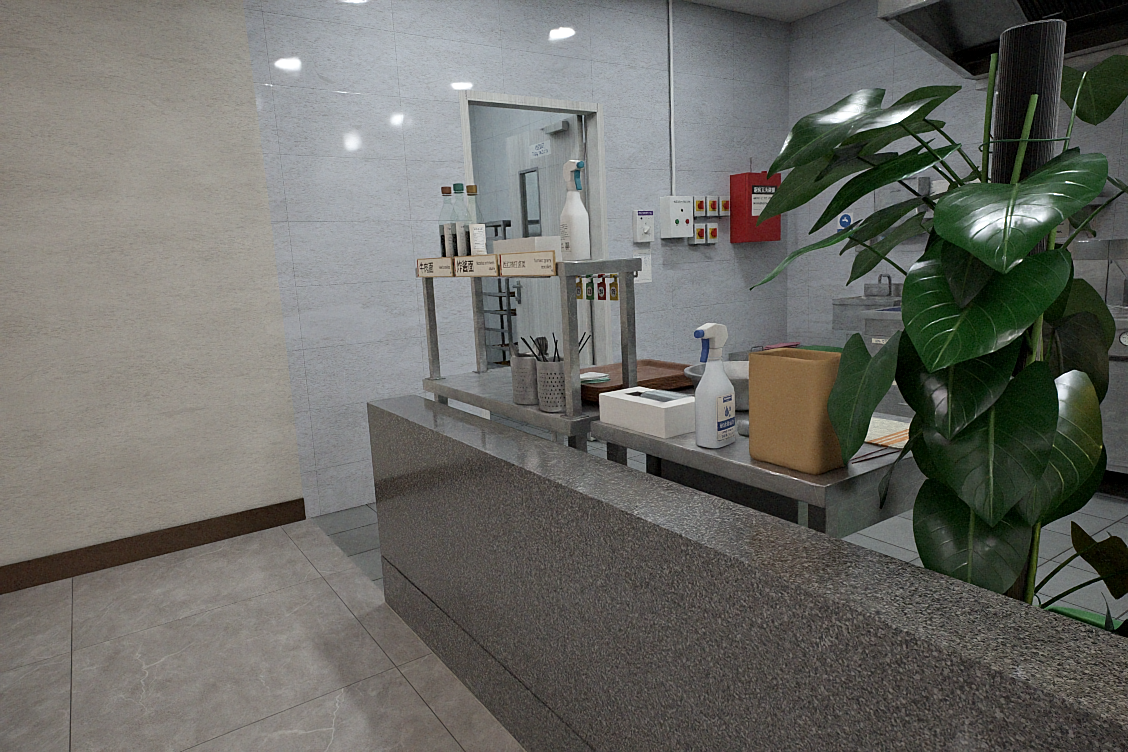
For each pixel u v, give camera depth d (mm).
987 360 960
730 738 1142
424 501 2128
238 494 3301
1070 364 1187
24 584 2883
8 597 2818
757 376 1346
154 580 2885
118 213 2931
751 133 4958
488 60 3778
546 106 4007
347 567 2898
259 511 3350
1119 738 693
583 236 1853
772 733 1064
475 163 6290
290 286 3331
